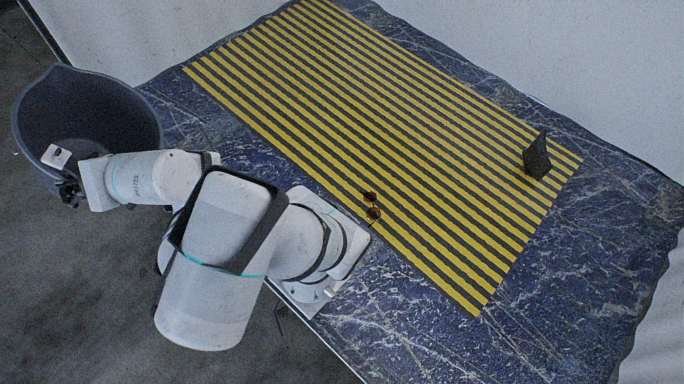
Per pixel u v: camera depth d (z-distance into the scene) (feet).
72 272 6.210
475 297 3.750
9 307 5.881
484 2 4.876
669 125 4.310
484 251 4.008
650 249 4.135
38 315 5.846
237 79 5.075
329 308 3.618
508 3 4.655
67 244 6.444
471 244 4.040
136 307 5.989
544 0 4.385
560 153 4.745
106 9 4.046
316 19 5.814
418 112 4.959
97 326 5.814
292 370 5.659
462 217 4.201
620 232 4.222
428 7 5.476
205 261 1.244
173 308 1.252
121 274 6.239
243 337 5.854
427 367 3.403
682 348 2.982
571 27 4.355
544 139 4.401
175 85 4.960
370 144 4.645
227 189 1.260
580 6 4.157
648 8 3.772
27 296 5.979
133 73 4.760
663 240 4.201
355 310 3.622
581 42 4.409
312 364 5.716
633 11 3.869
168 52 4.956
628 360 3.454
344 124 4.784
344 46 5.535
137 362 5.595
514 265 3.949
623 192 4.500
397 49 5.568
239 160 4.419
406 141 4.701
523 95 5.235
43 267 6.224
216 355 5.704
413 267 3.872
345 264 2.362
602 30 4.183
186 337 1.234
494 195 4.370
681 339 3.111
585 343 3.589
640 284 3.922
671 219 4.347
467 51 5.477
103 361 5.576
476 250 4.008
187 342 1.235
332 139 4.650
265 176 4.328
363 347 3.458
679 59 3.854
